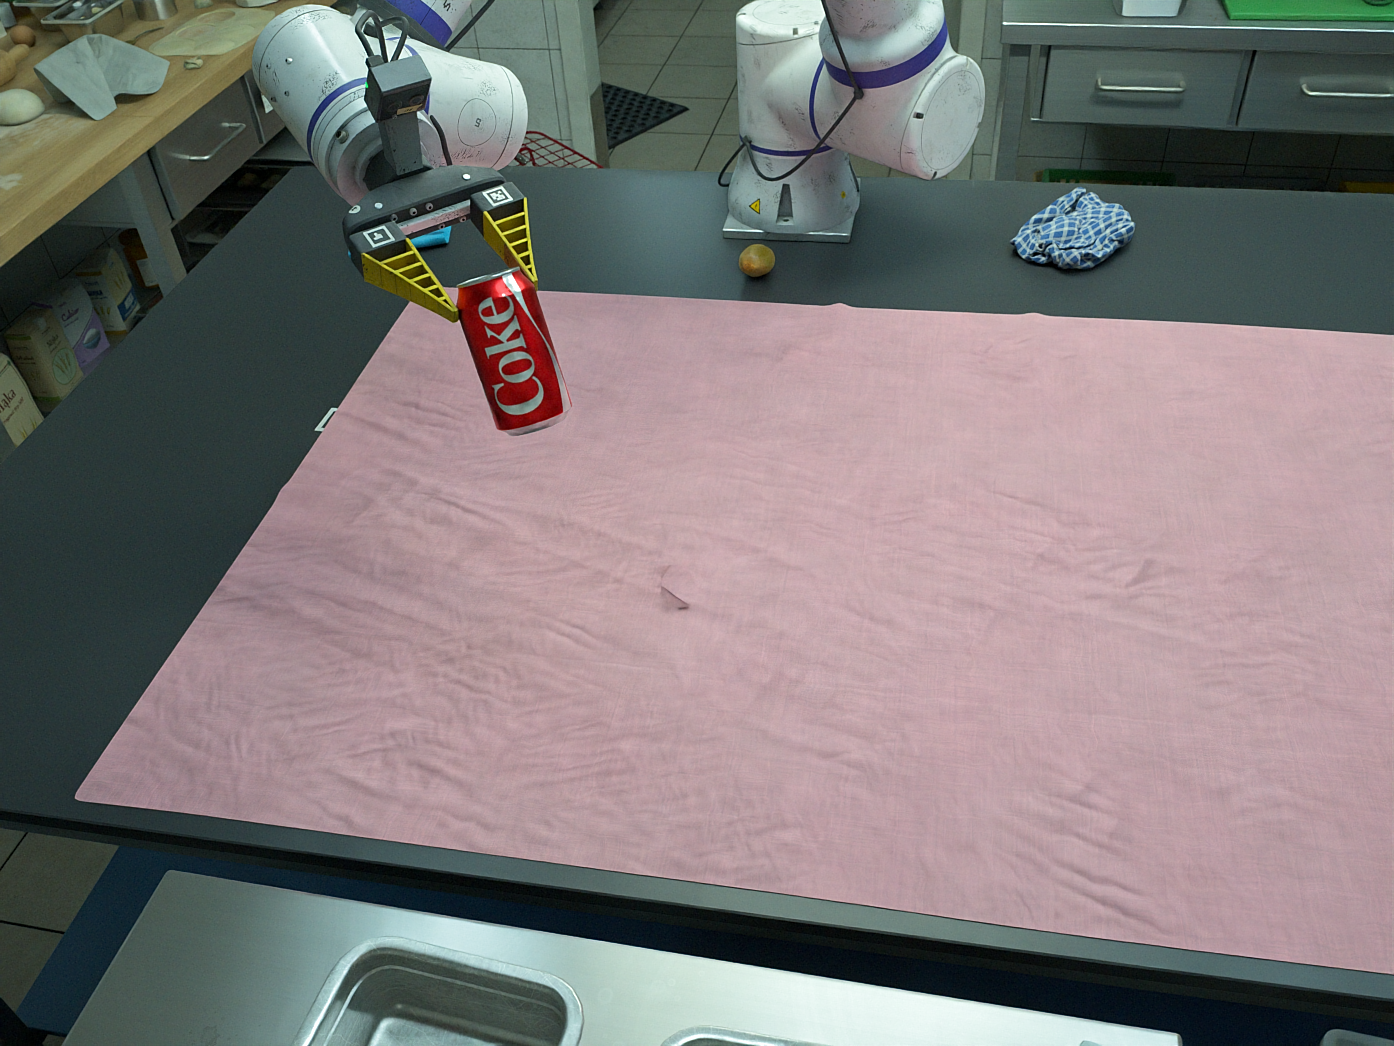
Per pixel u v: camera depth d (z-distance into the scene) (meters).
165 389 1.568
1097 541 1.254
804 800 1.030
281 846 1.024
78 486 1.421
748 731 1.090
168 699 1.157
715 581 1.240
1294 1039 1.435
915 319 1.597
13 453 1.479
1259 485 1.308
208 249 3.144
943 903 0.950
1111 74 2.262
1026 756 1.052
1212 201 1.804
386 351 1.607
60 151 2.013
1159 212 1.786
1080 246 1.677
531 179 1.985
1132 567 1.220
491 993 0.795
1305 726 1.060
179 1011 0.844
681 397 1.490
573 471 1.390
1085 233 1.702
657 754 1.076
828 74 1.538
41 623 1.247
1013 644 1.152
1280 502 1.285
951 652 1.149
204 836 1.036
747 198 1.769
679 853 0.997
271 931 0.888
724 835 1.008
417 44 1.124
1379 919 0.918
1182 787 1.019
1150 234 1.738
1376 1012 0.902
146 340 1.664
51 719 1.146
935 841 0.993
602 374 1.538
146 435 1.492
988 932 0.930
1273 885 0.945
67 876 1.971
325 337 1.644
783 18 1.632
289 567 1.291
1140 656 1.132
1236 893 0.942
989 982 1.511
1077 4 2.284
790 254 1.748
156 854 1.722
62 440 1.494
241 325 1.681
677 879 0.979
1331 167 2.979
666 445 1.418
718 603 1.215
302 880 1.677
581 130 3.308
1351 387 1.433
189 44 2.375
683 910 0.967
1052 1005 1.484
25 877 1.973
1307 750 1.041
